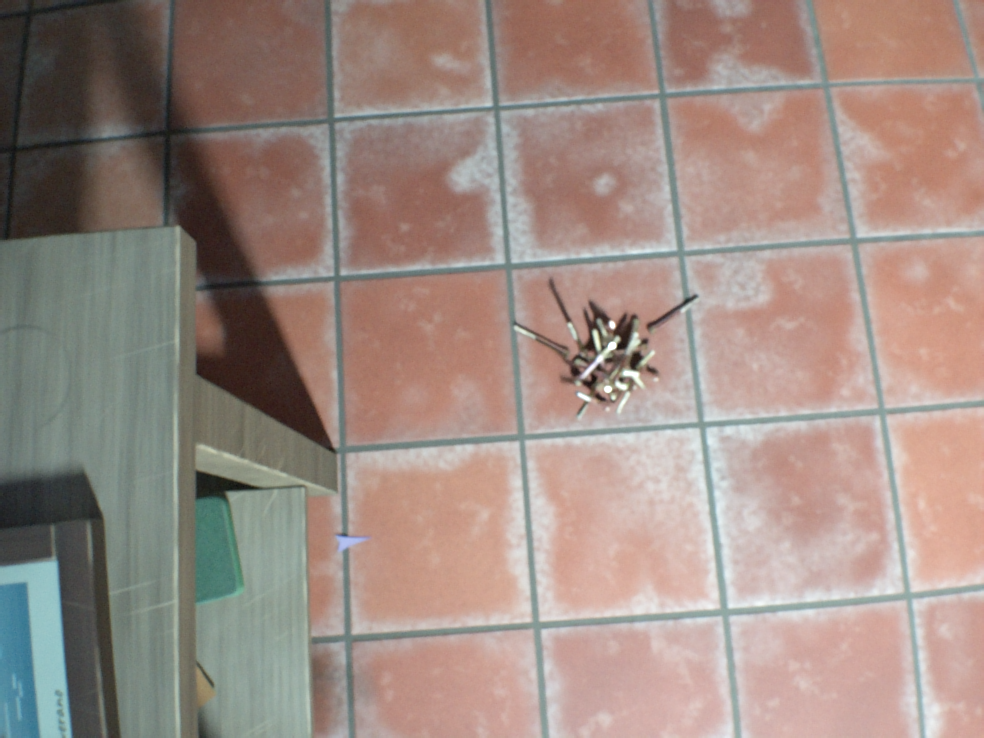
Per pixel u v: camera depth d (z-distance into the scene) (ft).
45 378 1.288
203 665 2.550
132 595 1.217
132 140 3.455
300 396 3.216
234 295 3.306
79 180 3.425
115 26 3.571
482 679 2.989
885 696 2.936
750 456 3.124
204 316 3.291
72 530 1.186
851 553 3.043
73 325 1.304
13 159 3.461
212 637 2.567
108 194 3.408
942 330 3.202
